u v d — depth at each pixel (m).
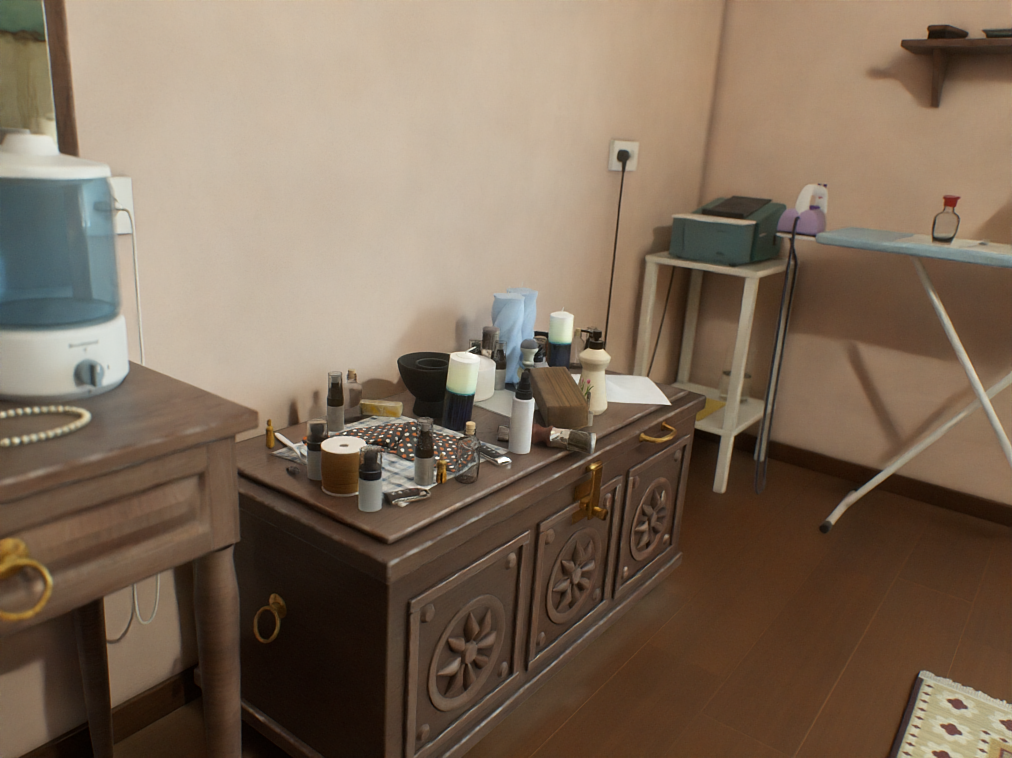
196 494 0.932
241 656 1.398
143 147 1.244
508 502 1.295
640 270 2.693
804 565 2.223
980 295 2.469
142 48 1.208
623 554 1.737
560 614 1.571
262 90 1.388
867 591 2.111
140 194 1.257
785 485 2.746
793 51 2.649
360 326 1.707
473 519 1.226
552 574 1.498
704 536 2.350
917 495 2.687
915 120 2.478
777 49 2.677
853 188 2.624
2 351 0.903
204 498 0.937
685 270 2.987
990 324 2.469
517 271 2.123
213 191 1.357
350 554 1.129
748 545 2.314
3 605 0.775
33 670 1.296
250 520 1.292
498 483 1.325
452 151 1.812
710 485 2.706
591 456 1.497
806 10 2.600
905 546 2.370
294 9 1.402
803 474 2.850
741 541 2.335
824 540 2.374
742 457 2.970
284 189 1.472
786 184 2.749
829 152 2.646
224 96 1.333
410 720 1.222
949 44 2.217
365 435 1.448
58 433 0.838
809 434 2.879
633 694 1.659
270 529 1.262
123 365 1.000
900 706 1.676
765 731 1.578
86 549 0.831
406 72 1.646
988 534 2.482
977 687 1.753
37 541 0.790
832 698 1.687
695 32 2.617
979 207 2.424
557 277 2.287
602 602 1.710
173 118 1.272
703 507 2.538
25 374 0.911
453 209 1.860
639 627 1.889
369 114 1.593
